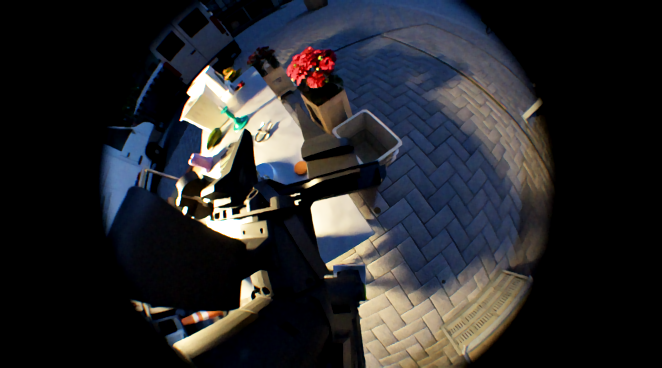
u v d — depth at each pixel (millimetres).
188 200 355
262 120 542
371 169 90
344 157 75
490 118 692
